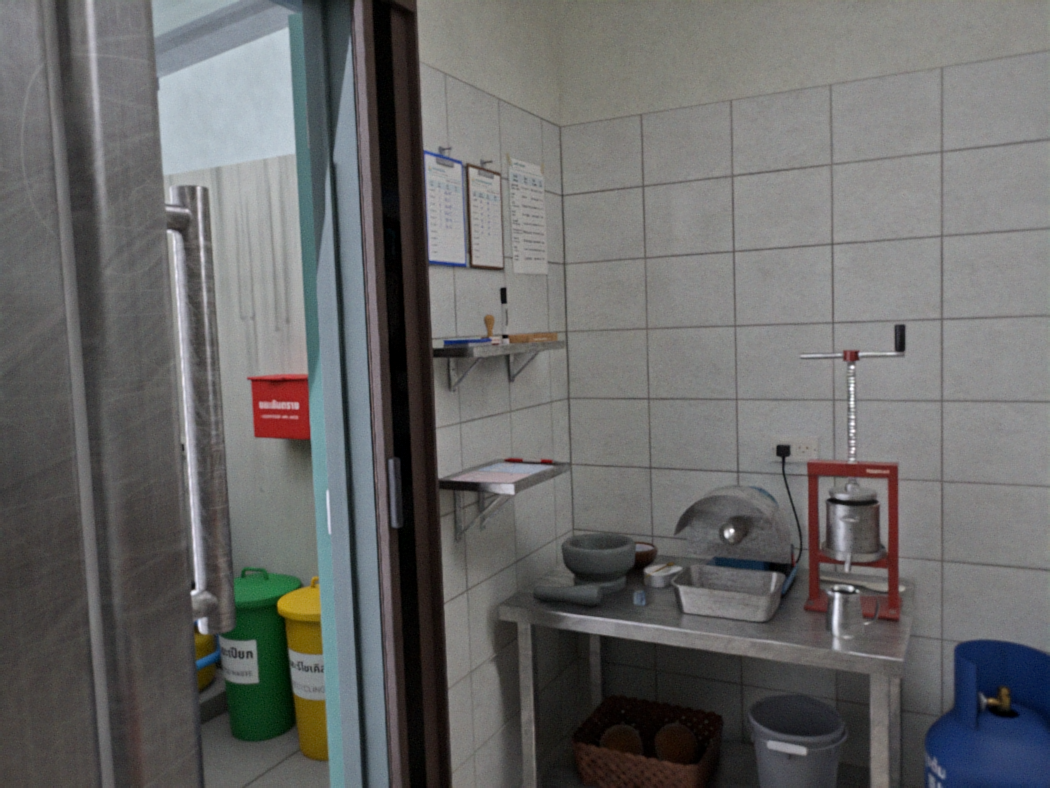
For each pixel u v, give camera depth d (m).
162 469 0.438
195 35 3.083
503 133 2.130
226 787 2.538
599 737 2.269
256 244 3.009
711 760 2.107
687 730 2.151
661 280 2.333
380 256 1.624
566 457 2.479
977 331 1.988
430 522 1.811
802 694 2.249
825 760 1.902
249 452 3.109
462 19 1.949
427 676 1.812
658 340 2.351
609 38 2.343
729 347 2.261
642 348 2.375
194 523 0.516
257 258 3.012
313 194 1.663
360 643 1.702
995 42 1.923
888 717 1.668
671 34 2.263
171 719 0.443
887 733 1.671
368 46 1.590
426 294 1.768
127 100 0.419
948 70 1.971
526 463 2.006
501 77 2.118
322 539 1.764
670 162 2.294
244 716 2.807
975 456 2.012
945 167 1.991
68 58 0.399
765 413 2.232
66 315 0.403
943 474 2.047
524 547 2.236
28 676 0.374
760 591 1.971
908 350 2.060
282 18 3.020
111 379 0.413
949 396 2.027
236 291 3.072
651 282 2.346
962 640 2.058
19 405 0.371
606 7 2.340
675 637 1.818
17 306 0.370
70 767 0.392
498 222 2.084
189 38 3.100
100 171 0.407
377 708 1.696
